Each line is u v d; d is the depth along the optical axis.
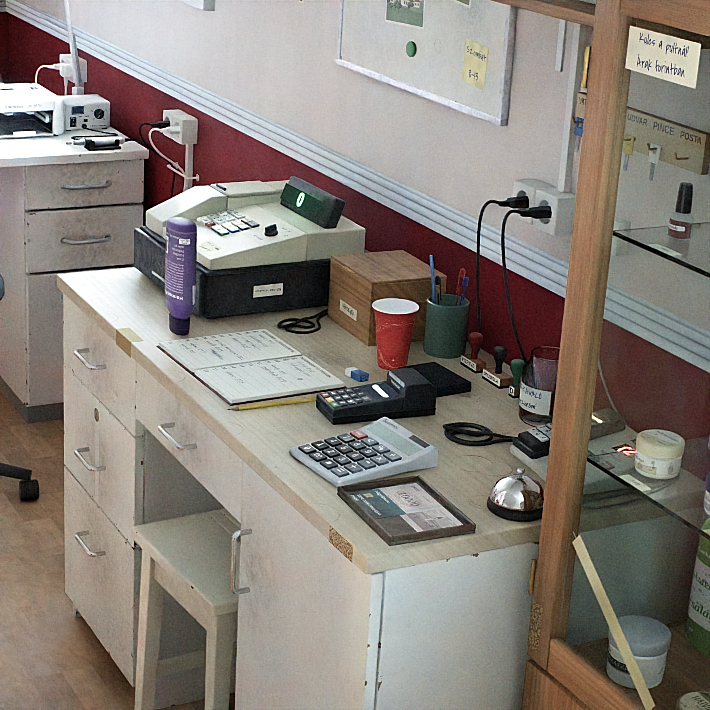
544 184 2.664
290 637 2.357
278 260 2.962
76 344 3.123
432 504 2.229
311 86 3.411
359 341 2.875
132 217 4.284
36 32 5.096
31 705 3.075
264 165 3.666
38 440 4.284
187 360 2.704
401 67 3.039
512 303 2.810
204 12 3.878
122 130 4.482
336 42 3.288
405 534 2.116
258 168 3.697
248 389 2.593
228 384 2.609
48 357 4.303
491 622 2.223
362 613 2.136
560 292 2.655
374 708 2.181
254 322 2.941
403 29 3.017
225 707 2.663
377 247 3.228
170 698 3.095
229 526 2.843
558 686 2.154
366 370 2.736
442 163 2.968
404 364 2.746
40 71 5.102
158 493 2.933
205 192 3.139
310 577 2.271
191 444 2.605
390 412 2.521
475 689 2.251
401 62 3.037
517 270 2.763
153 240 3.078
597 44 1.920
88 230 4.238
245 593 2.493
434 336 2.807
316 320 2.960
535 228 2.721
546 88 2.647
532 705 2.214
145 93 4.291
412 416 2.538
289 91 3.508
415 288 2.854
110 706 3.089
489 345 2.893
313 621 2.279
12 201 4.243
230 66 3.775
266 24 3.575
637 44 1.863
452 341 2.805
